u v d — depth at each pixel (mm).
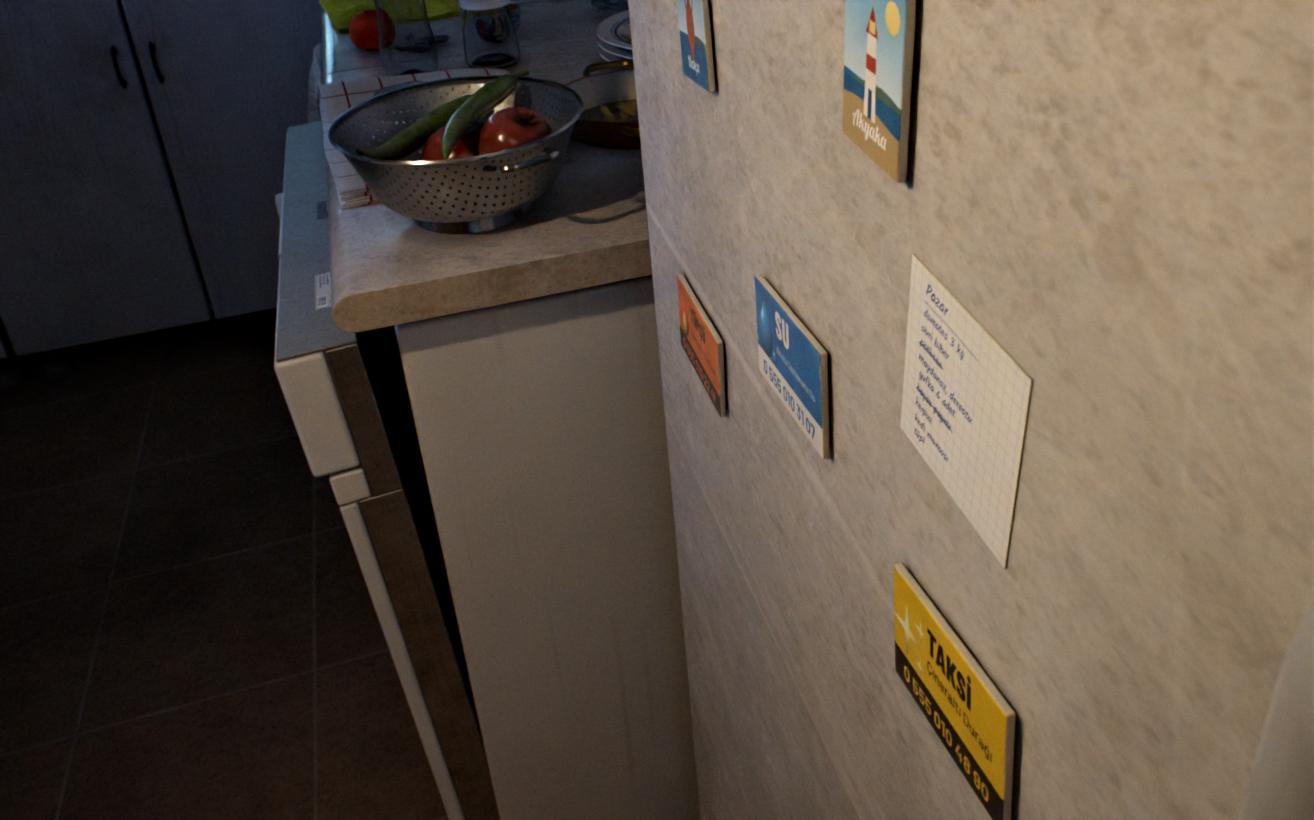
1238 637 256
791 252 511
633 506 1099
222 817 1502
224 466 2193
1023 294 320
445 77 1288
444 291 914
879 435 448
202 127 2328
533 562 1088
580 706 1189
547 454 1040
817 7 426
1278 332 226
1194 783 284
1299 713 161
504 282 928
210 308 2520
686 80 631
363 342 985
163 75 2261
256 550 1972
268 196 2432
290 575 1912
